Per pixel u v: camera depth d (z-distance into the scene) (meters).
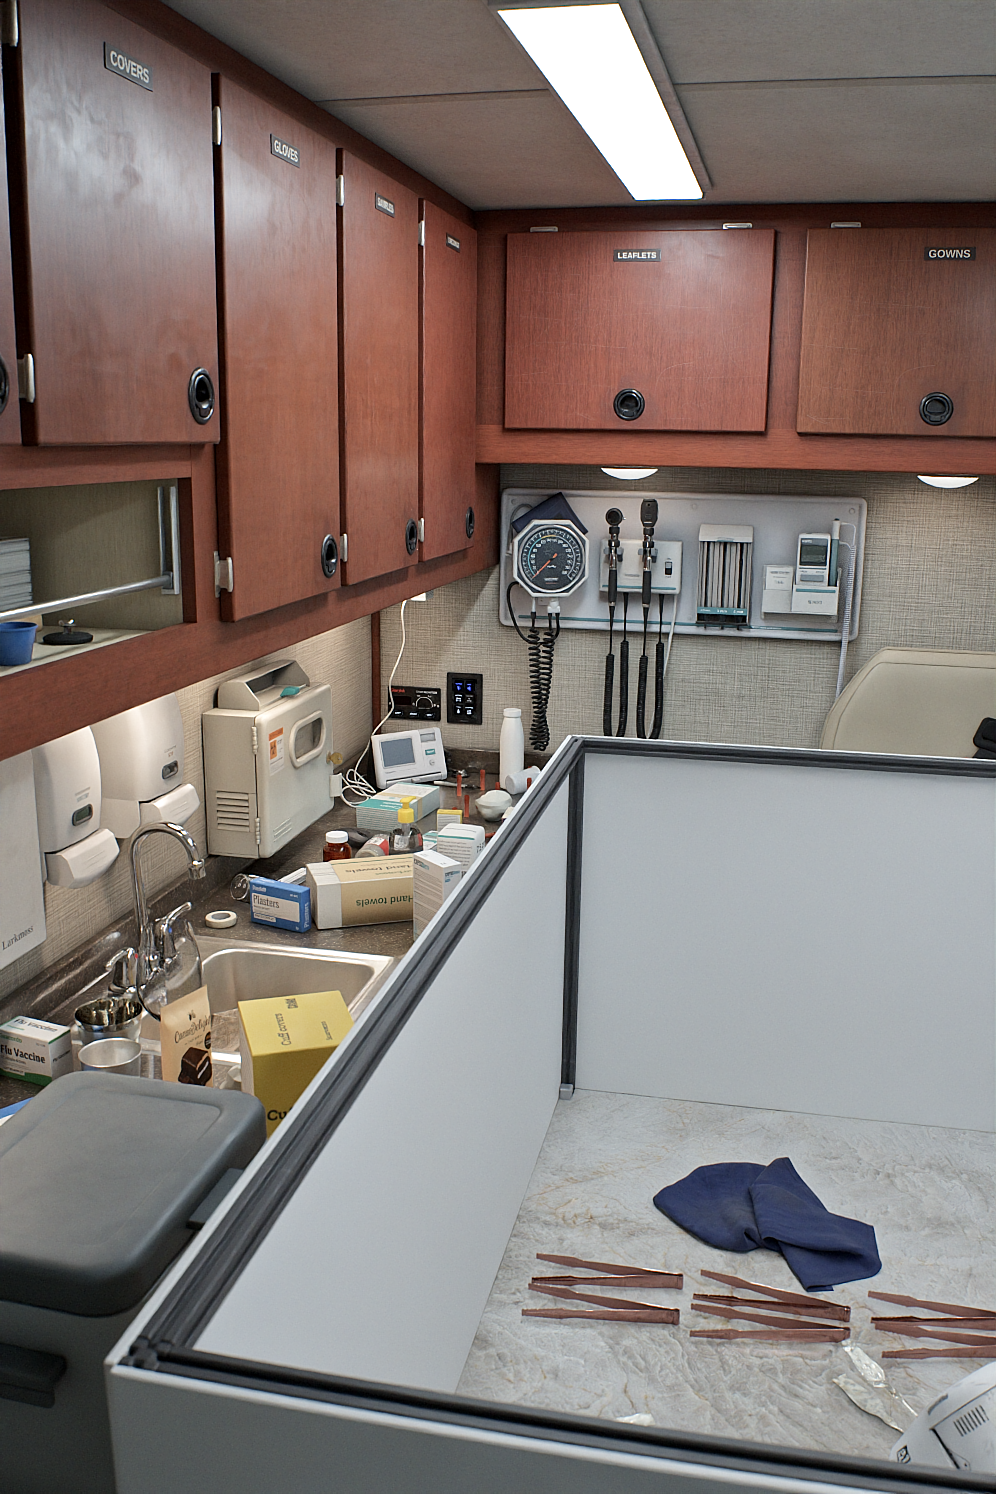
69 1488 0.939
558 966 1.867
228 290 1.513
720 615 2.909
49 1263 0.894
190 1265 0.658
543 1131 1.825
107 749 1.884
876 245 2.450
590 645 3.045
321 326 1.808
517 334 2.644
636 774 1.851
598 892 1.904
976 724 2.726
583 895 1.910
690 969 1.901
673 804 1.850
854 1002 1.860
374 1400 0.572
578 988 1.946
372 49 1.527
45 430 1.168
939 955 1.818
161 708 1.921
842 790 1.794
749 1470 0.527
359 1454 0.559
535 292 2.617
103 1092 1.136
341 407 1.929
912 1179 1.740
